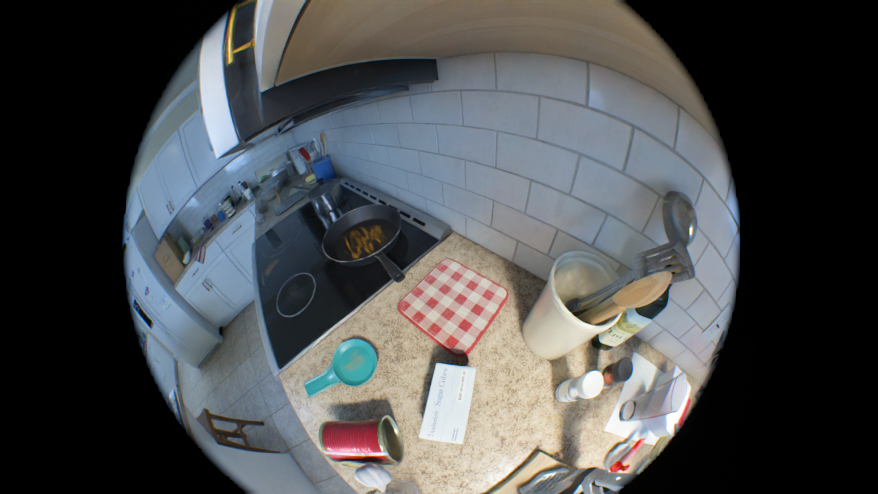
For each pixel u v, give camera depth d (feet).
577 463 0.327
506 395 0.850
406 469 0.553
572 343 0.706
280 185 3.812
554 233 1.091
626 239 0.699
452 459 0.596
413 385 0.970
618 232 0.728
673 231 0.390
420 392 0.935
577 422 0.572
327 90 0.603
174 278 1.856
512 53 0.587
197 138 1.853
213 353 3.099
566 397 0.639
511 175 1.101
